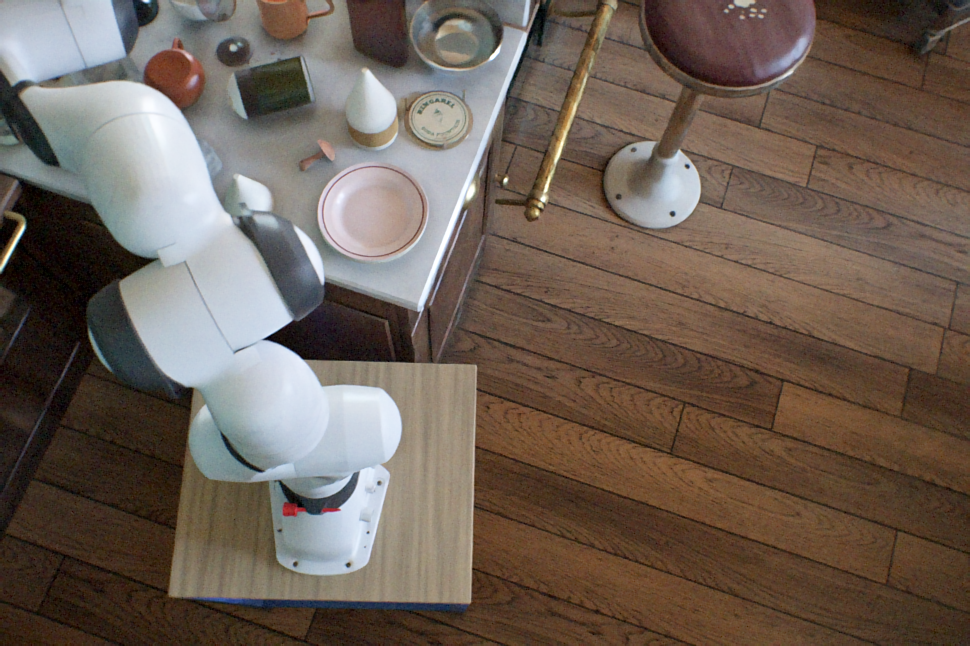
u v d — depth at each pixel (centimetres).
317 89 151.0
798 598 217.0
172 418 225.8
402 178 142.9
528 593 215.4
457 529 147.3
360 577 144.6
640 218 244.8
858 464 227.5
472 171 147.5
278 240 86.3
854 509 224.0
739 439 228.6
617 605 215.2
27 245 176.2
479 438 226.6
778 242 245.7
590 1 268.1
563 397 230.5
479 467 224.4
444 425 152.6
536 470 224.6
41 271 185.7
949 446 229.6
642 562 218.5
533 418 228.6
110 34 102.2
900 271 244.2
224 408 88.9
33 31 99.2
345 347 176.3
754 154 253.9
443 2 151.8
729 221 247.2
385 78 152.0
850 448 228.7
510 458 225.3
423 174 146.7
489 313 236.9
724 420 230.0
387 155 147.5
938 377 235.2
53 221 164.7
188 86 141.8
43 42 99.9
